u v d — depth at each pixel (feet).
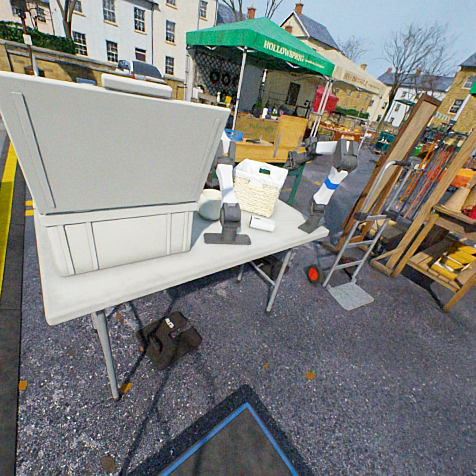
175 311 4.988
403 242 7.333
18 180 8.285
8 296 4.522
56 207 1.824
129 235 2.372
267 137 21.556
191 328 4.722
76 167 1.636
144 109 1.525
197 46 22.875
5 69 19.371
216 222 3.682
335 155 3.437
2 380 3.410
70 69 21.615
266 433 3.200
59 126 1.388
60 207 1.840
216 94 25.869
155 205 2.344
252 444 3.061
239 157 5.945
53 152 1.490
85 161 1.630
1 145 10.782
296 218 4.382
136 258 2.561
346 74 22.529
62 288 2.132
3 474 2.705
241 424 3.220
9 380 3.453
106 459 3.001
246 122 19.526
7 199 7.102
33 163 1.490
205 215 3.627
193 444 2.965
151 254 2.642
